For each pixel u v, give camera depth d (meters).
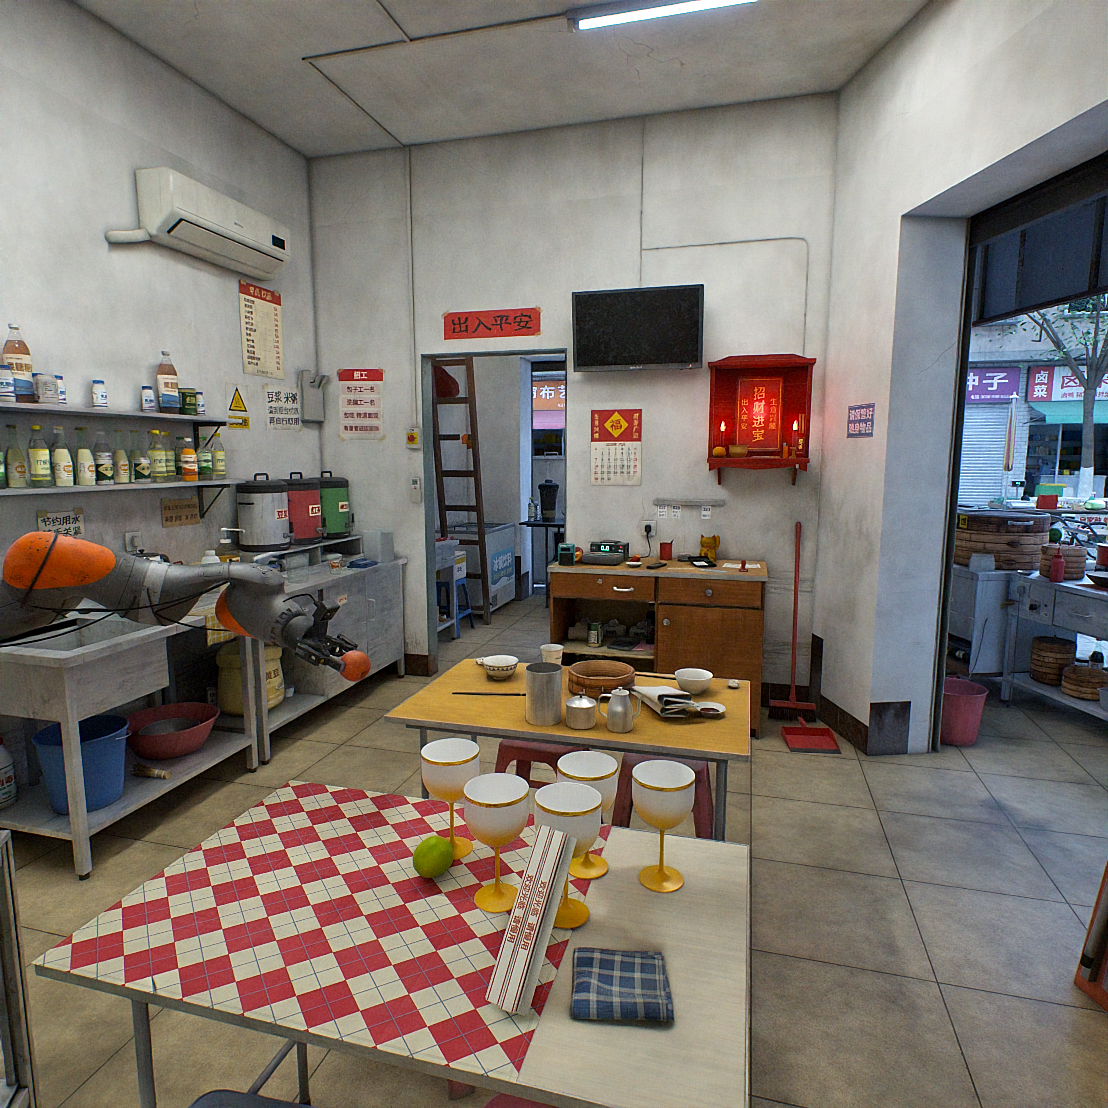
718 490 4.013
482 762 3.363
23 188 2.720
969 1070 1.676
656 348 3.880
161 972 1.002
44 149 2.794
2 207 2.647
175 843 2.659
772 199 3.742
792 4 2.909
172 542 3.487
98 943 1.061
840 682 3.673
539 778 3.196
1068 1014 1.844
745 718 1.976
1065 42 2.231
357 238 4.398
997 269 4.754
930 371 3.210
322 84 3.535
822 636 3.856
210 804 2.957
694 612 3.616
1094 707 3.619
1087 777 3.206
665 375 4.008
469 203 4.181
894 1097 1.606
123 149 3.139
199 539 3.658
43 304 2.813
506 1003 0.919
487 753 3.465
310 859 1.283
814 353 3.786
